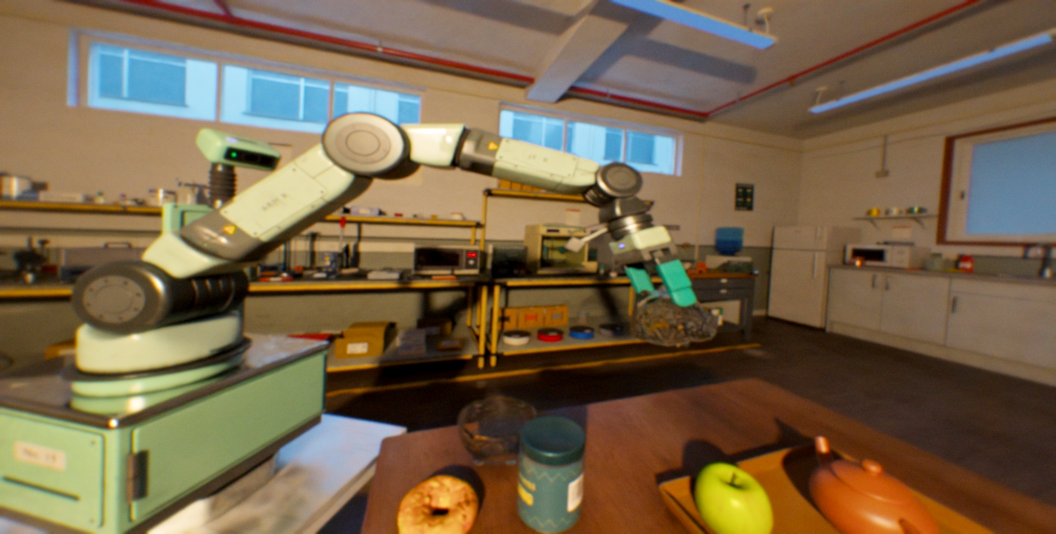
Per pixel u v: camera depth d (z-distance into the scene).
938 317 2.614
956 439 1.513
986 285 2.398
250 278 1.754
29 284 1.460
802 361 2.461
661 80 2.712
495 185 2.852
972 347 2.446
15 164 1.904
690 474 0.444
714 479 0.364
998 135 2.729
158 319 0.380
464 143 0.417
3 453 0.354
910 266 2.899
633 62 2.449
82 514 0.331
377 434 0.605
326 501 0.453
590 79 2.733
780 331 3.285
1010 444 1.488
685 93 2.937
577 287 3.164
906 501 0.329
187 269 0.390
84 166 1.999
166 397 0.367
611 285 3.291
